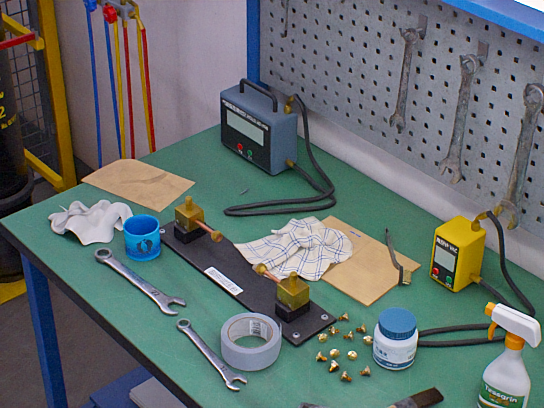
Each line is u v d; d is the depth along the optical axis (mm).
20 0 3140
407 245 2117
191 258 2056
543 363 1834
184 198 2248
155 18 2786
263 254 2074
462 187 2057
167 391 2580
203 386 1775
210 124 2782
